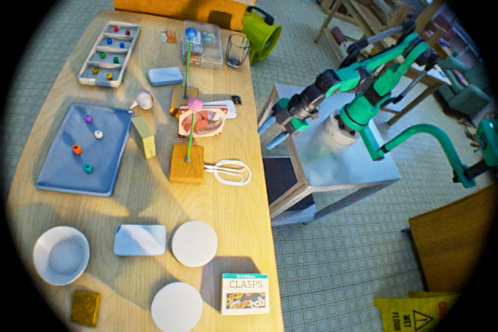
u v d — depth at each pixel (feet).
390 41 5.549
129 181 1.690
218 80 2.561
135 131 1.713
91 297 1.215
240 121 2.346
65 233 1.319
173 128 2.053
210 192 1.850
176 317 1.102
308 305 3.849
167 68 2.349
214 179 1.920
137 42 2.493
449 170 7.593
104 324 1.185
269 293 1.589
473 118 10.630
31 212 1.342
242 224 1.796
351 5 6.889
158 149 1.902
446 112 10.221
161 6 2.855
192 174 1.763
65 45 5.123
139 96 1.916
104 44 2.308
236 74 2.712
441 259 4.242
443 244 4.261
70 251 1.316
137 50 2.426
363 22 6.369
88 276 1.292
